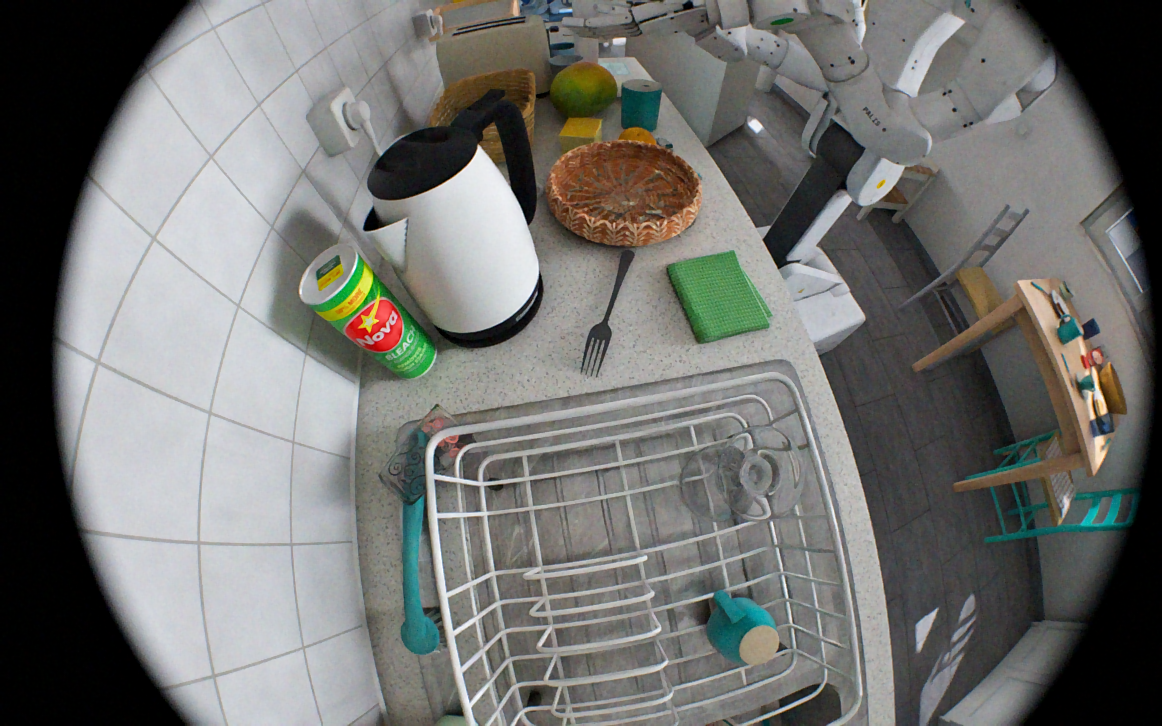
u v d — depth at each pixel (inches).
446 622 7.12
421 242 9.67
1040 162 26.50
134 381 3.62
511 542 12.47
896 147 14.44
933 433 48.24
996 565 35.64
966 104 9.68
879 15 11.56
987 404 50.13
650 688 9.96
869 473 46.08
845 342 55.99
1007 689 18.25
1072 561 22.92
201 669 2.87
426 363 14.89
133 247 3.41
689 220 17.47
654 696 9.80
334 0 9.33
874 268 64.10
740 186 73.05
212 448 6.02
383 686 9.19
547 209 19.57
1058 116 18.31
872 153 19.22
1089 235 21.29
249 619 5.25
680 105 73.97
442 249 10.06
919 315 59.21
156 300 4.37
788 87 95.33
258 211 8.35
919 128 12.53
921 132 12.58
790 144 83.98
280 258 9.83
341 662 8.02
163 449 4.28
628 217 18.81
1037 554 32.44
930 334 57.24
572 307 16.66
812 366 15.43
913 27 10.06
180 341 5.25
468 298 12.15
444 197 8.97
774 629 8.51
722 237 18.73
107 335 2.82
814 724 9.97
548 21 105.64
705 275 16.97
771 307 16.78
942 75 39.67
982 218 45.26
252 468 7.48
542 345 15.82
